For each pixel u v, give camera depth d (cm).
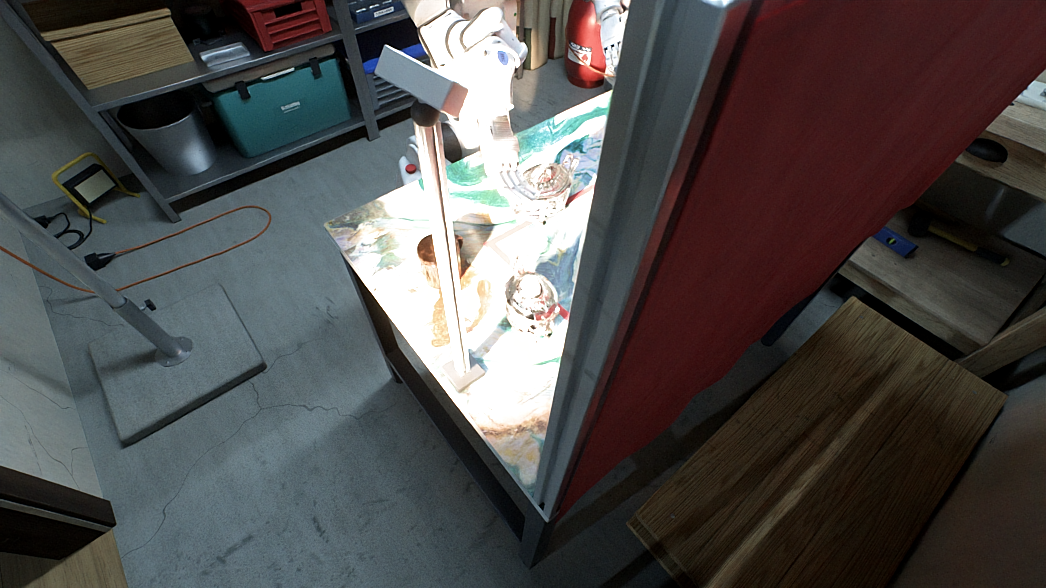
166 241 207.4
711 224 24.6
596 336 32.6
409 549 139.2
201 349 170.5
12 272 180.8
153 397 159.5
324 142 250.5
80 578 134.2
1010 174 131.9
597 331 32.1
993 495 118.8
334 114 235.2
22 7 178.8
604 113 139.6
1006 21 39.1
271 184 230.5
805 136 25.7
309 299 191.1
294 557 137.4
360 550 138.8
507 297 89.1
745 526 125.7
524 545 117.9
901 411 147.7
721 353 62.8
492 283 101.6
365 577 134.8
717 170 20.1
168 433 157.9
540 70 297.7
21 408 137.4
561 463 54.0
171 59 186.5
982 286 171.0
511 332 94.6
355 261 104.3
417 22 109.6
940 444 141.9
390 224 111.1
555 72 296.7
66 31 164.5
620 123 21.0
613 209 24.7
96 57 173.0
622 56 19.1
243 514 143.9
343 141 251.3
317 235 211.6
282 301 190.2
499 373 89.2
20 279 182.8
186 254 203.4
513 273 93.9
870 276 175.5
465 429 161.1
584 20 255.0
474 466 132.0
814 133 26.6
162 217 215.8
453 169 123.2
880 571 120.9
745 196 25.6
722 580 117.9
